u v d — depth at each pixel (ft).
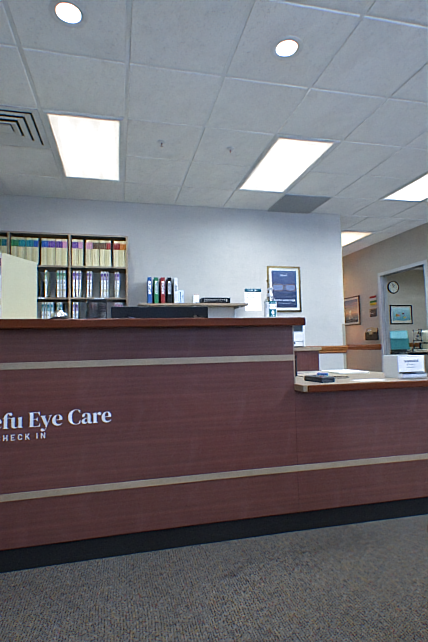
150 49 7.813
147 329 6.315
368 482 7.003
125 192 14.902
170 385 6.338
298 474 6.722
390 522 6.974
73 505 5.901
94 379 6.084
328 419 6.912
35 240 14.198
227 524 6.445
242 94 9.256
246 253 16.958
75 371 6.031
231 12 7.000
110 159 12.254
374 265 23.640
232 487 6.454
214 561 5.829
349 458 6.952
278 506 6.606
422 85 9.117
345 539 6.401
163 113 9.932
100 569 5.696
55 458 5.888
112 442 6.083
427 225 19.623
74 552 5.909
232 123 10.443
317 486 6.784
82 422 6.003
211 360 6.495
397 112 10.147
